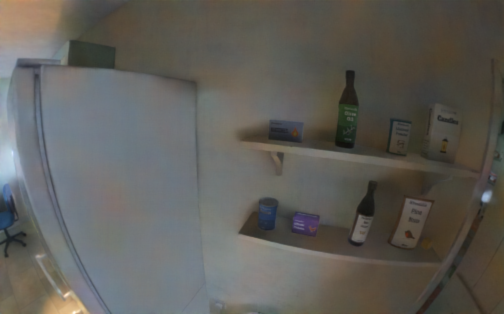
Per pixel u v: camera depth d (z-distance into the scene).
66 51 0.689
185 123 0.726
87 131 0.363
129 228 0.508
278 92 0.667
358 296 0.702
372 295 0.671
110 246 0.438
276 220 0.744
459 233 0.445
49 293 1.039
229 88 0.736
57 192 0.299
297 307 0.856
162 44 0.815
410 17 0.404
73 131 0.328
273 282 0.873
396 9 0.418
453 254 0.460
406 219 0.489
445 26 0.347
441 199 0.486
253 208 0.815
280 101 0.672
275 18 0.601
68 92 0.299
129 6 0.854
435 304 0.480
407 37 0.433
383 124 0.545
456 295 0.366
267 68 0.661
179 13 0.742
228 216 0.878
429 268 0.532
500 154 0.929
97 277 0.384
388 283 0.629
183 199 0.771
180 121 0.696
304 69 0.612
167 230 0.685
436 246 0.511
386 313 0.651
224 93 0.749
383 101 0.528
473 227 0.930
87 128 0.361
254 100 0.709
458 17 0.304
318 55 0.581
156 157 0.602
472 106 0.369
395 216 0.581
